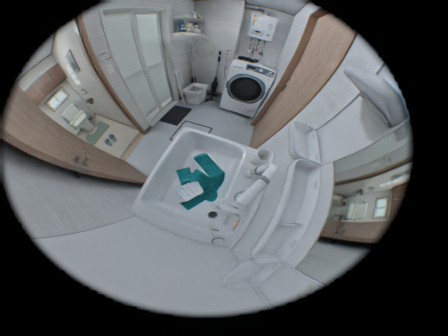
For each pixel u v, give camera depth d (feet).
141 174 3.696
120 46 1.102
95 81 1.745
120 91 2.368
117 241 0.375
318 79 0.845
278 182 1.086
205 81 5.976
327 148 0.551
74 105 3.168
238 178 1.456
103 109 4.108
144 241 0.585
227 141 1.739
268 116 3.617
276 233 0.432
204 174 1.680
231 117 5.615
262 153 1.484
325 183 0.435
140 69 2.639
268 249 0.356
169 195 1.635
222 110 5.856
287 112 2.110
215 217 1.479
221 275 0.255
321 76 0.735
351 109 0.261
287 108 2.148
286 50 1.765
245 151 1.666
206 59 4.210
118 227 0.600
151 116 5.480
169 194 1.643
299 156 0.635
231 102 5.018
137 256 0.304
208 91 6.784
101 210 0.702
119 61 1.623
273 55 2.874
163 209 1.372
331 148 0.502
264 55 3.129
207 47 3.328
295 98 1.775
